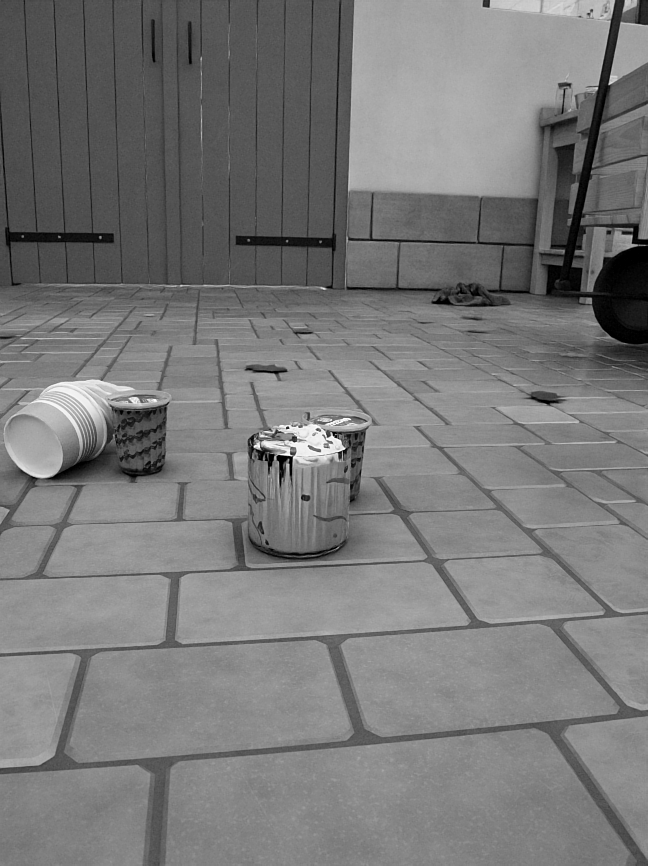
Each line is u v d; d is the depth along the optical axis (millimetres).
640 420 1077
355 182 3316
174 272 3287
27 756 355
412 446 915
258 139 3205
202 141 3169
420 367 1463
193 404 1100
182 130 3143
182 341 1715
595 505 723
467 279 3510
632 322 1857
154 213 3218
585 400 1205
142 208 3204
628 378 1416
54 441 742
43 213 3140
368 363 1491
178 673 431
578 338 1975
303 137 3234
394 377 1349
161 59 3050
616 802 338
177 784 342
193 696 410
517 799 338
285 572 566
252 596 527
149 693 411
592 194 1649
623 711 408
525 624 501
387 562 592
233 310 2408
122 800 331
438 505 713
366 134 3265
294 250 3365
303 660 449
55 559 573
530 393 1248
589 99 1684
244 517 676
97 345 1639
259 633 478
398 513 697
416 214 3384
